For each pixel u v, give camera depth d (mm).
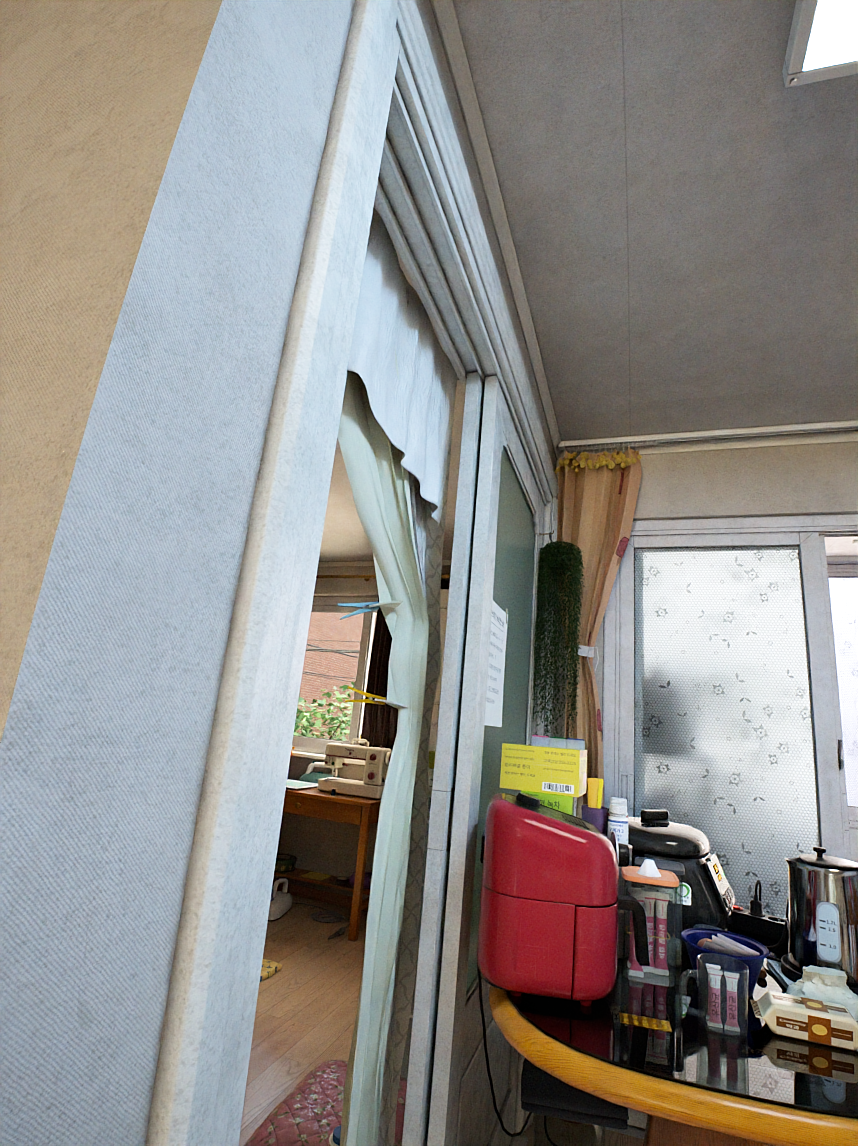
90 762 305
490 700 1340
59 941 285
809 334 1509
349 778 3719
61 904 287
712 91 956
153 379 348
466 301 1145
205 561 393
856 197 1113
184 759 372
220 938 371
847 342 1521
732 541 2012
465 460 1307
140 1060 330
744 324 1501
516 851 976
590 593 2019
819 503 1922
